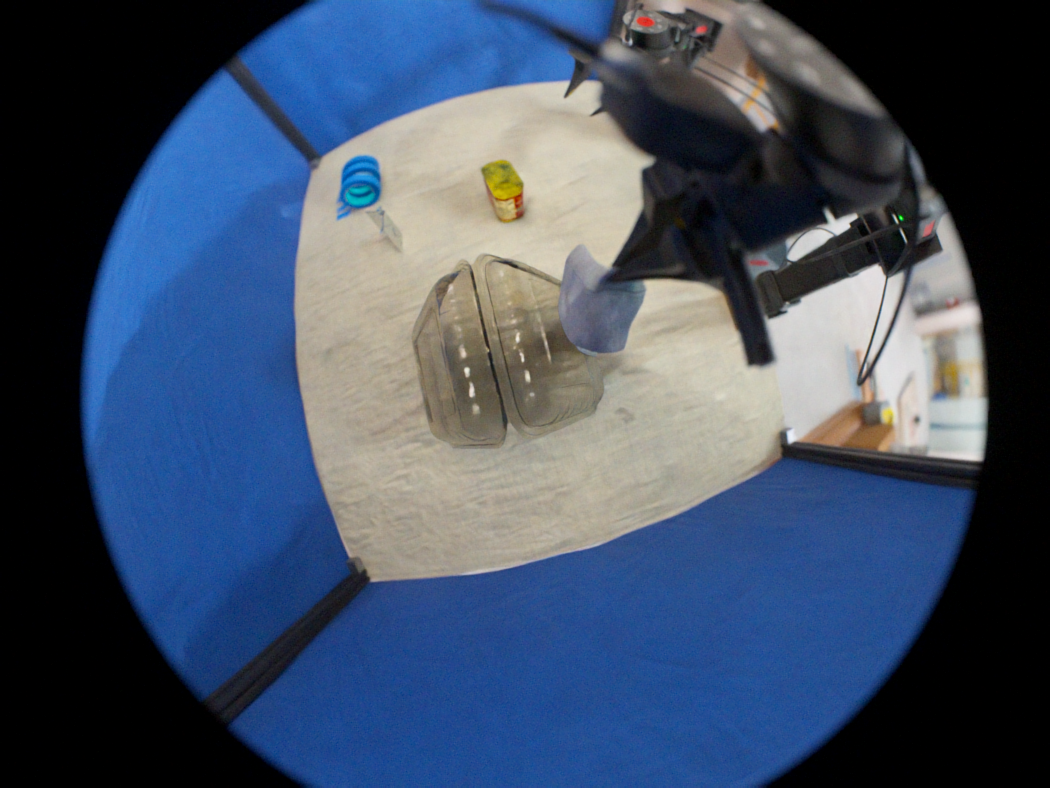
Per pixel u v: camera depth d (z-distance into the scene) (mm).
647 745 75
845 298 1251
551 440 462
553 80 490
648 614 244
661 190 114
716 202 91
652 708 115
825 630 82
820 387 1230
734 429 460
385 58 255
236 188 221
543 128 488
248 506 259
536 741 104
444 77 404
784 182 60
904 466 128
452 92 472
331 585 363
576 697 152
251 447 304
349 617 313
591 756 78
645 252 162
